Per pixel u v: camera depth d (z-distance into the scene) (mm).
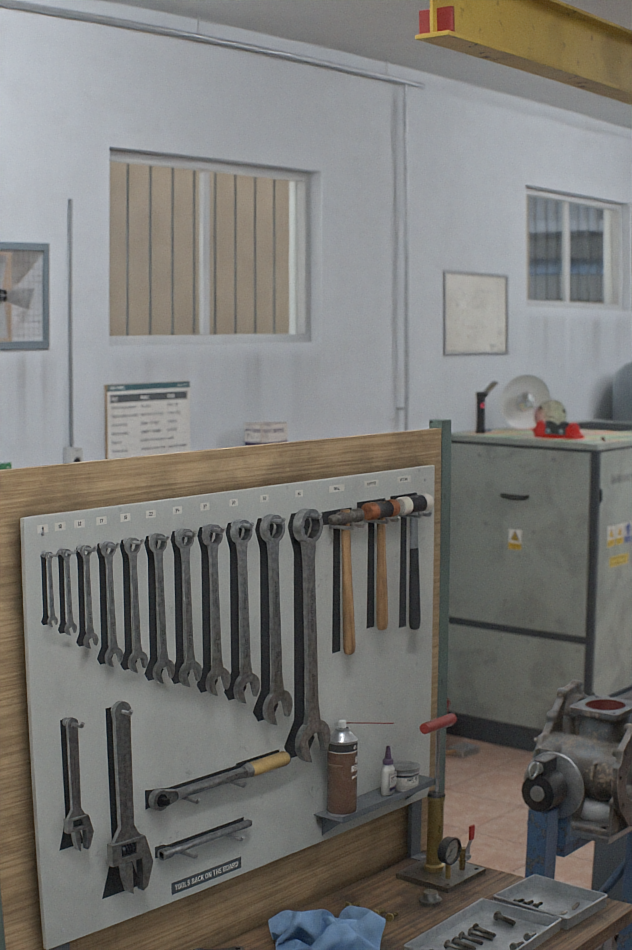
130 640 2494
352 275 6496
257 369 6050
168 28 5395
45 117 5038
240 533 2695
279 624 2754
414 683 3179
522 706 6849
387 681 3099
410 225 6812
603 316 8385
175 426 5676
